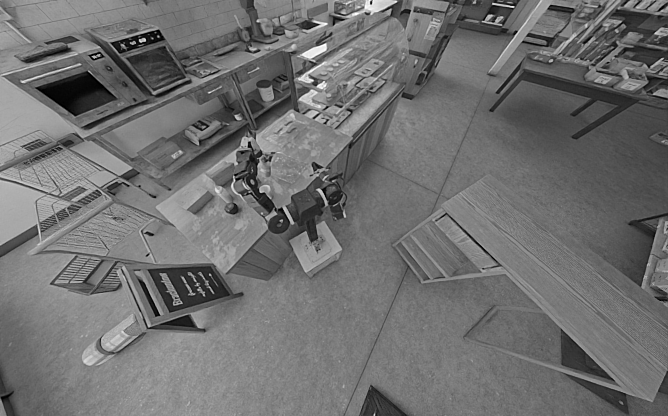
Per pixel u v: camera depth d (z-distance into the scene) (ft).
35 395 4.228
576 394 4.388
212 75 6.552
